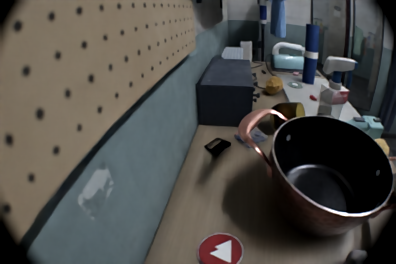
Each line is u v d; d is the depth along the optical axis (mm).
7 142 59
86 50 112
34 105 76
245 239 261
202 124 559
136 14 166
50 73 85
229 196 341
